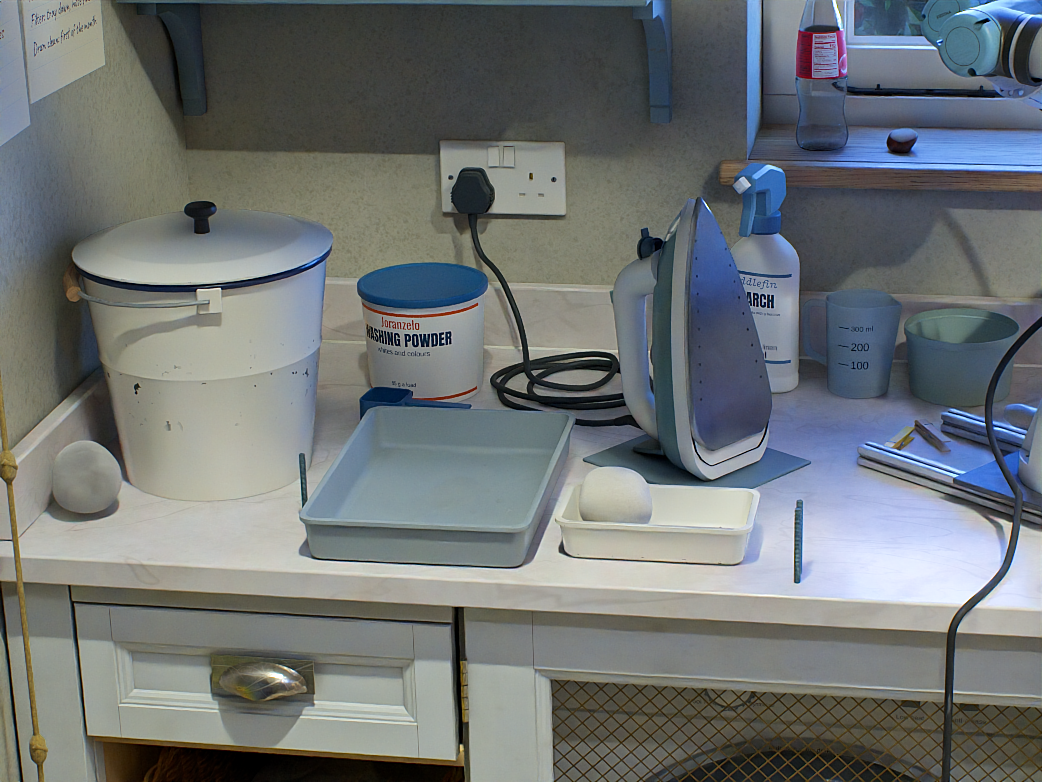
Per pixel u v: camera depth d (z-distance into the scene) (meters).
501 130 2.758
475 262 2.817
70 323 2.495
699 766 2.369
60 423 2.413
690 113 2.710
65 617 2.324
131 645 2.325
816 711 2.328
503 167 2.763
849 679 2.191
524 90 2.737
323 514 2.299
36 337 2.405
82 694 2.360
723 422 2.388
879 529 2.284
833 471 2.426
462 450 2.500
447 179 2.780
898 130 2.729
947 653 2.107
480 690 2.266
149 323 2.316
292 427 2.408
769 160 2.705
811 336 2.746
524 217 2.788
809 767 2.320
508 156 2.756
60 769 2.384
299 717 2.312
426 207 2.806
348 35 2.754
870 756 2.349
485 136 2.764
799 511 2.149
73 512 2.379
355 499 2.384
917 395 2.618
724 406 2.389
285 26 2.765
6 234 2.321
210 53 2.792
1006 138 2.772
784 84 2.852
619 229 2.771
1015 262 2.698
